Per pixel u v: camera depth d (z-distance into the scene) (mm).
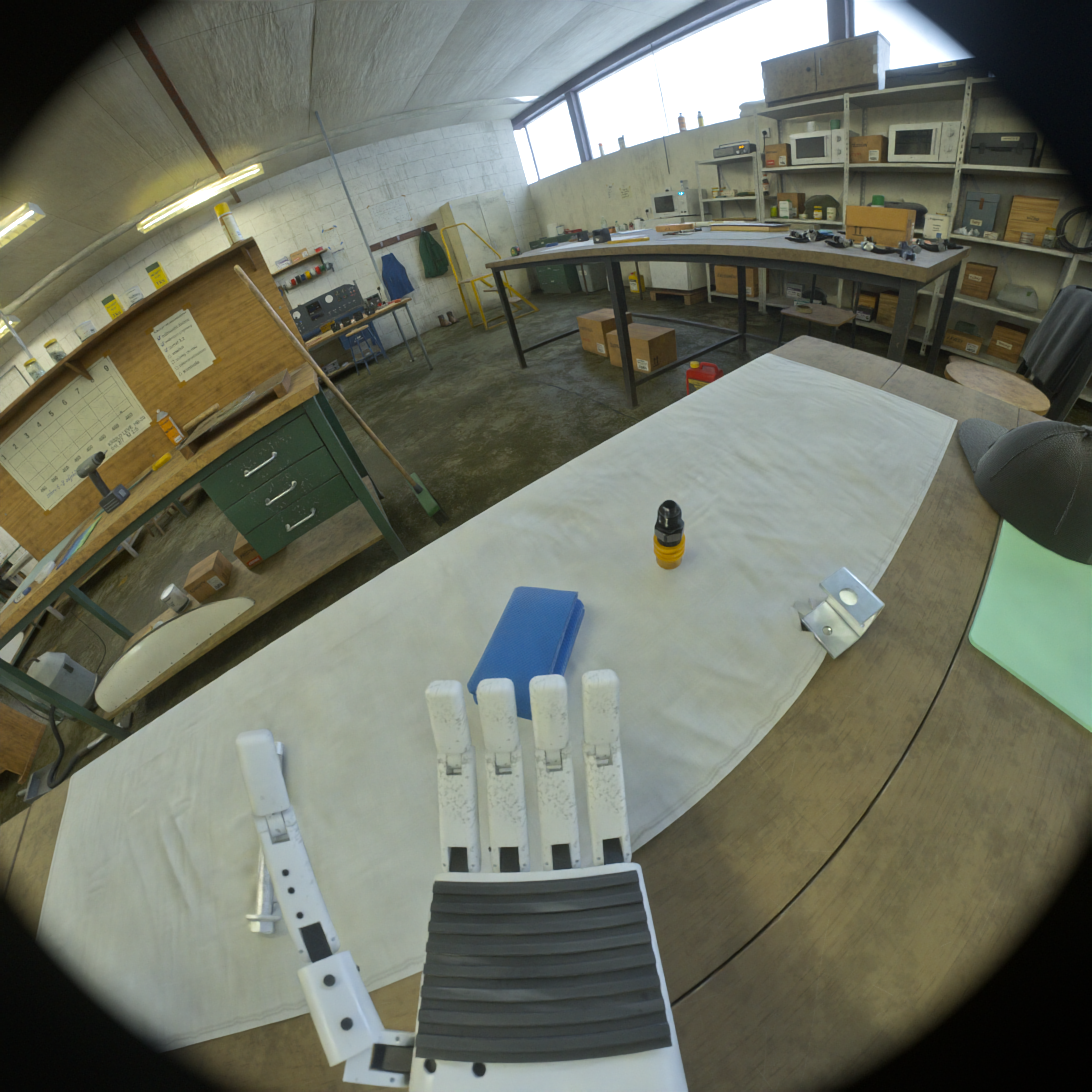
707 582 287
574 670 265
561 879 99
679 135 2710
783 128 1931
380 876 178
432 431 2553
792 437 387
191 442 992
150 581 2311
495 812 123
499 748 133
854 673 197
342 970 66
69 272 2149
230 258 1138
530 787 210
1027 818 87
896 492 286
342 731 266
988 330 1565
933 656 178
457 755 136
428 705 132
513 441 2151
